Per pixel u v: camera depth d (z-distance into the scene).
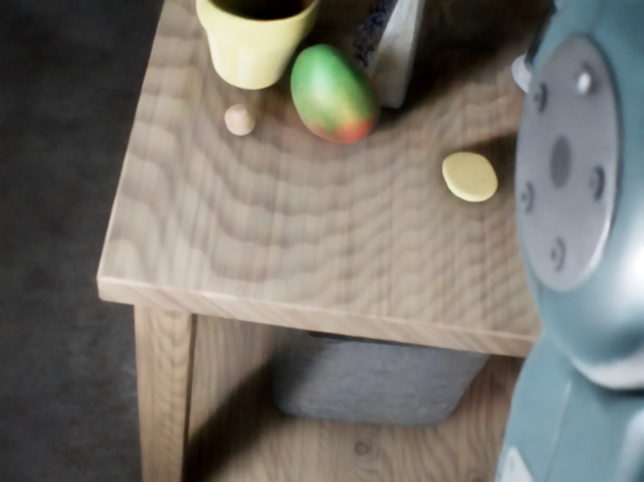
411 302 0.730
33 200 1.738
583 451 0.222
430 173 0.804
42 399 1.527
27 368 1.553
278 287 0.720
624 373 0.195
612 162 0.181
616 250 0.181
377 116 0.772
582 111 0.195
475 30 0.913
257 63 0.787
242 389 1.313
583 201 0.194
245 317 0.732
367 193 0.782
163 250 0.722
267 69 0.800
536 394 0.255
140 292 0.712
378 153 0.807
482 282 0.750
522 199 0.226
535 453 0.254
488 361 1.396
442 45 0.894
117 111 1.885
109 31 2.003
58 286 1.648
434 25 0.908
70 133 1.837
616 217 0.181
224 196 0.759
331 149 0.802
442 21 0.913
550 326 0.218
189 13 0.867
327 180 0.783
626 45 0.181
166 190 0.753
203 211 0.748
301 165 0.788
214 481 1.232
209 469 1.241
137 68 1.956
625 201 0.178
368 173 0.794
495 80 0.879
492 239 0.775
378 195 0.782
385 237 0.760
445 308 0.732
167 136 0.784
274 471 1.253
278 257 0.735
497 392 1.369
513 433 0.272
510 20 0.930
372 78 0.811
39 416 1.510
